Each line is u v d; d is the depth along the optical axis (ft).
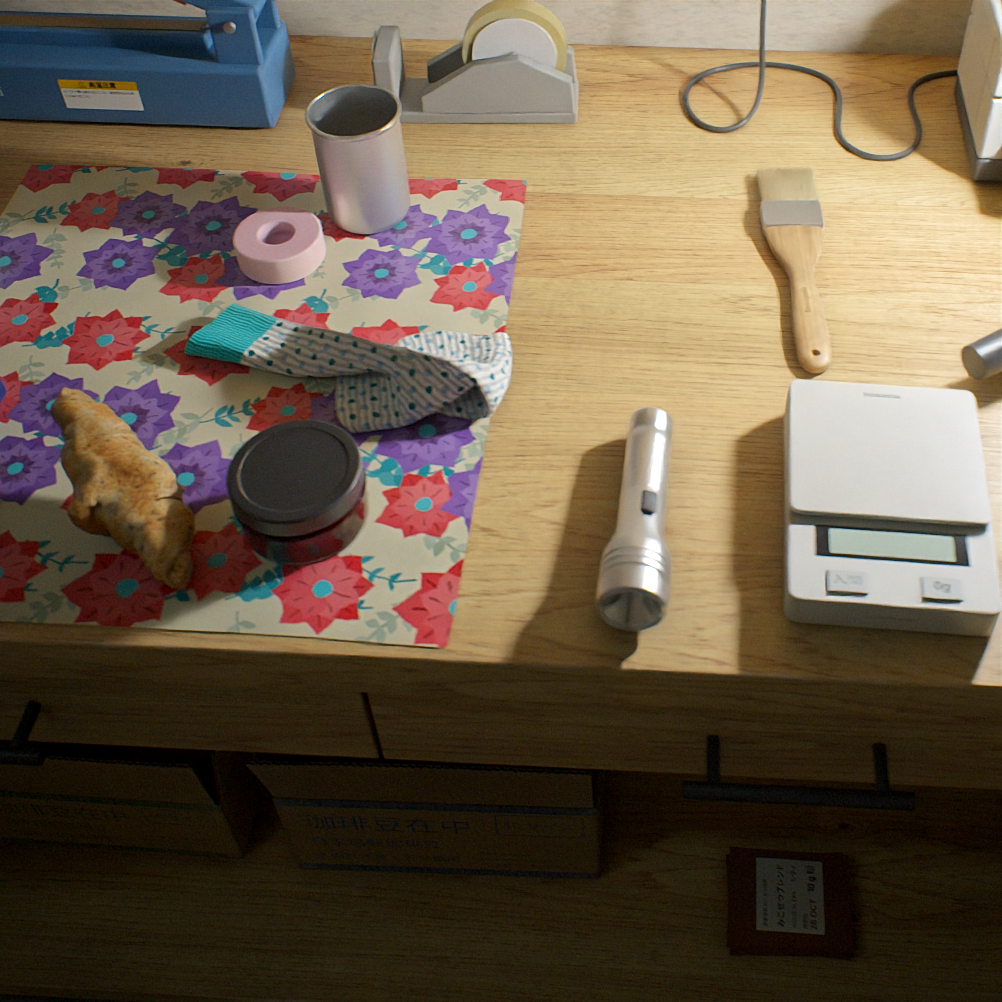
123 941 4.340
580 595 2.688
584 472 2.923
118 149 3.785
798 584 2.598
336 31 4.248
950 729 2.803
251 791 4.572
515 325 3.264
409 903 4.434
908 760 2.906
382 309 3.299
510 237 3.504
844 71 4.097
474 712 2.856
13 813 4.405
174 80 3.729
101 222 3.542
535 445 2.980
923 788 4.739
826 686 2.565
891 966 4.294
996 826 4.638
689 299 3.335
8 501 2.853
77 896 4.446
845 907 4.354
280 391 3.094
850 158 3.770
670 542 2.785
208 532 2.795
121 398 3.075
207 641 2.605
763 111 3.938
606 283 3.378
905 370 3.157
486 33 3.736
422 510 2.841
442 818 4.201
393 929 4.372
